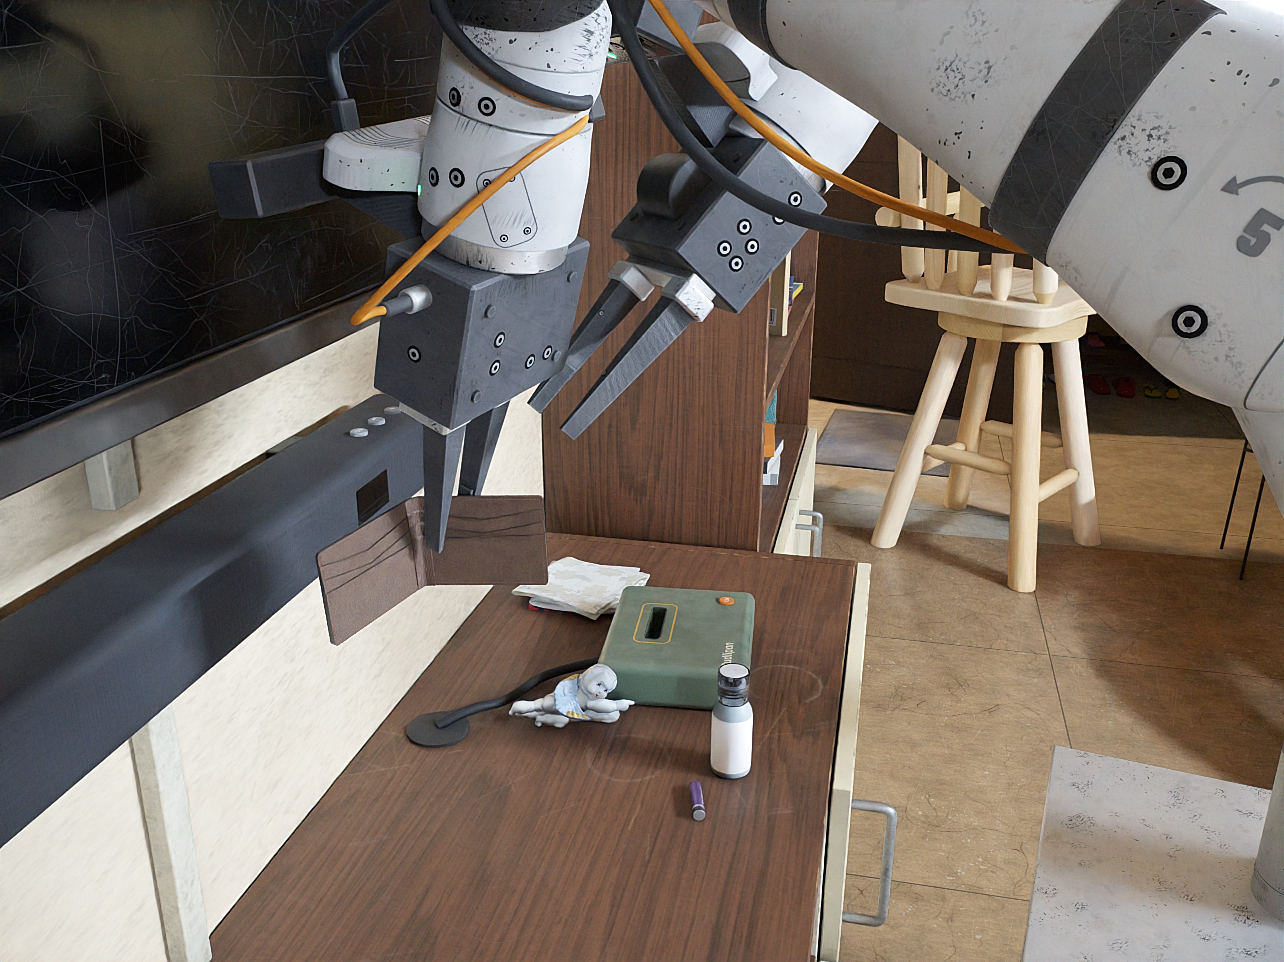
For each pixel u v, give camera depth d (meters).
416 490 0.891
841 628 1.288
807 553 2.340
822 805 0.978
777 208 0.406
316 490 0.742
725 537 1.533
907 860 1.769
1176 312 0.284
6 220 0.460
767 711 1.121
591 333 0.646
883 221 2.677
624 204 1.411
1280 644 2.439
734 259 0.580
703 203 0.577
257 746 0.878
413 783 1.006
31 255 0.475
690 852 0.919
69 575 0.656
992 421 3.005
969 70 0.313
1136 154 0.285
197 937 0.785
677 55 0.575
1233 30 0.274
